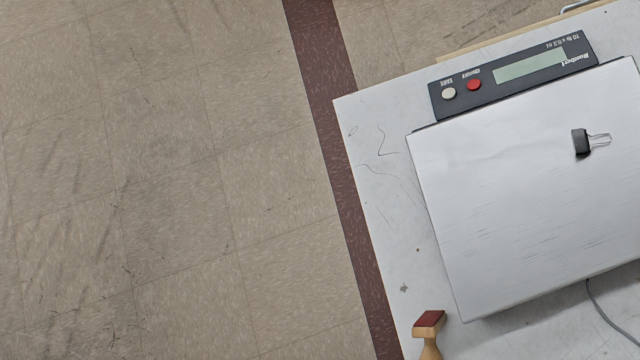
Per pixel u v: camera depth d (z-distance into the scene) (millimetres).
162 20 1955
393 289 821
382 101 893
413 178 861
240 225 1770
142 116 1870
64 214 1795
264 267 1736
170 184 1810
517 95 828
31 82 1911
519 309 809
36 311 1722
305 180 1800
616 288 812
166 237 1768
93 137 1856
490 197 791
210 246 1757
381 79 1879
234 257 1746
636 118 813
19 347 1698
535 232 777
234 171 1814
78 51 1935
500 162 803
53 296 1732
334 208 1776
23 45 1946
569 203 786
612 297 809
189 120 1862
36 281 1745
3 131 1870
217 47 1924
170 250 1757
